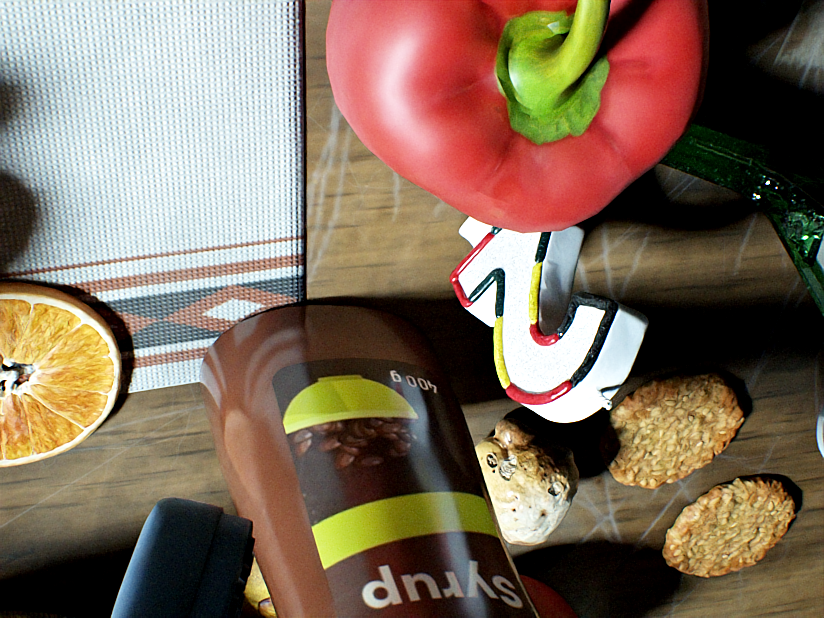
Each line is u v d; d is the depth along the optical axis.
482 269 0.372
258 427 0.355
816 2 0.371
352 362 0.369
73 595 0.444
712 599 0.553
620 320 0.328
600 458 0.473
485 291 0.368
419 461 0.348
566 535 0.497
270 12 0.326
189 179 0.351
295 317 0.382
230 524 0.136
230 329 0.383
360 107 0.284
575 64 0.266
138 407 0.398
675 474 0.483
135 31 0.320
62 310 0.361
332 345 0.374
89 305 0.368
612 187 0.299
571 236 0.360
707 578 0.542
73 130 0.333
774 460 0.503
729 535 0.516
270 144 0.351
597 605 0.532
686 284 0.429
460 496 0.345
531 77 0.281
